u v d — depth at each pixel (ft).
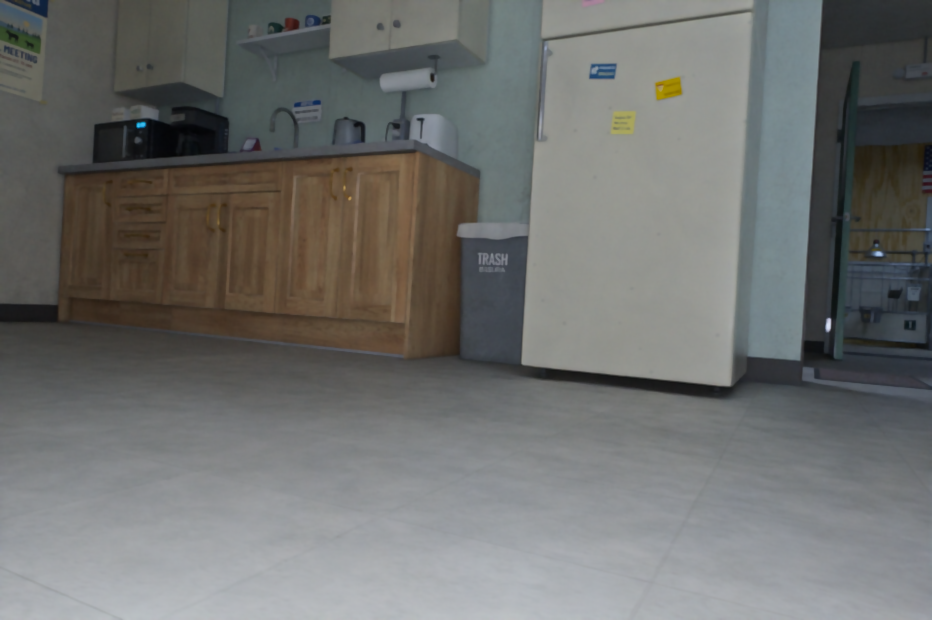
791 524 2.626
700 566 2.129
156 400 4.602
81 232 12.188
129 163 11.383
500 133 10.356
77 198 12.280
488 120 10.459
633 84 7.004
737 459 3.779
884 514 2.842
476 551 2.146
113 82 13.245
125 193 11.619
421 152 8.862
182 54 12.312
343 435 3.808
